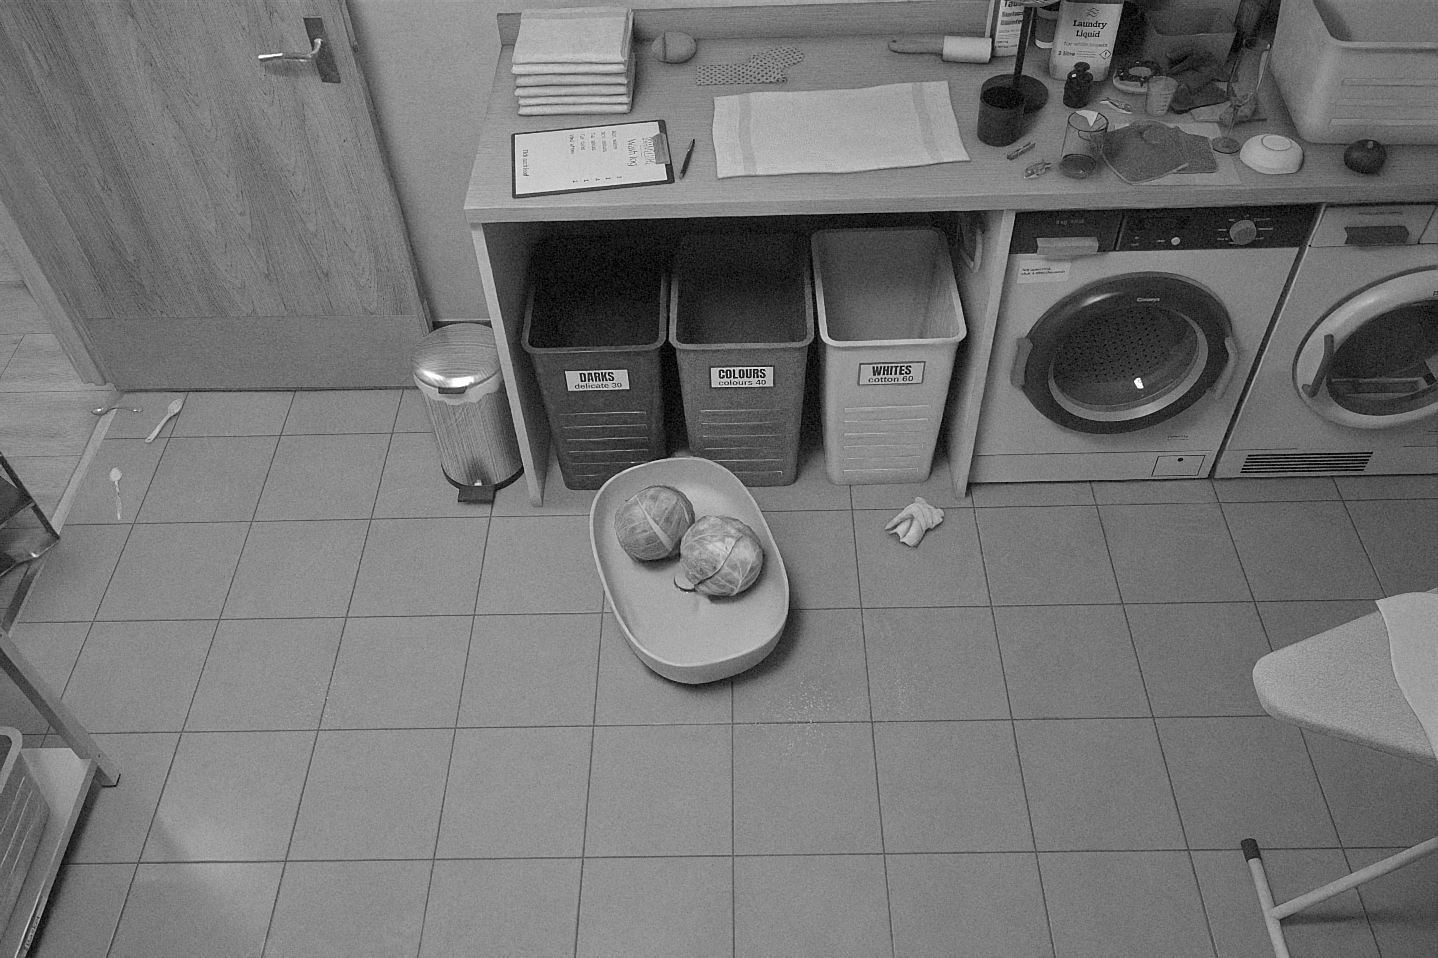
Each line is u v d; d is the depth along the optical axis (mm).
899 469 3024
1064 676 2686
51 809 2415
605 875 2415
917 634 2771
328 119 2729
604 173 2424
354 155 2798
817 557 2927
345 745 2627
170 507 3099
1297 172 2361
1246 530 2941
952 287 2801
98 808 2546
